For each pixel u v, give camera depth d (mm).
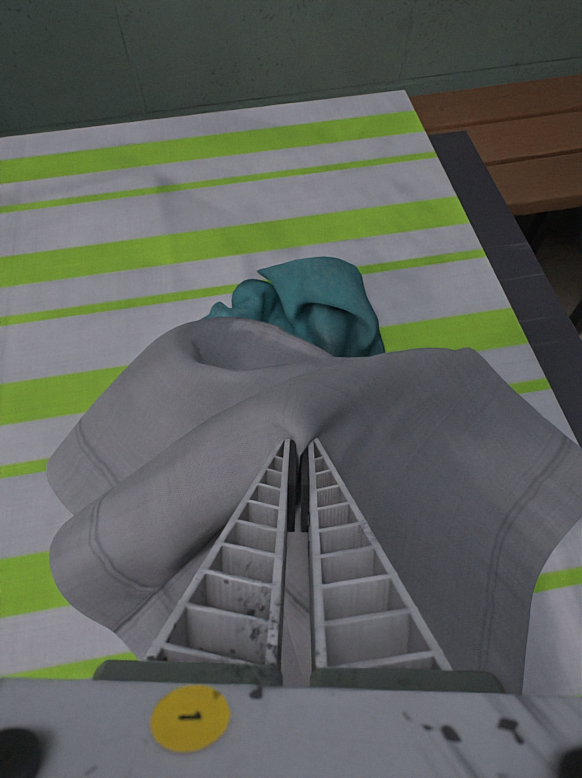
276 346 256
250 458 175
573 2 901
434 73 961
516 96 941
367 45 897
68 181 363
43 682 55
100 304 310
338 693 53
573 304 1278
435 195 351
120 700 52
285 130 387
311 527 117
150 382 225
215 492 179
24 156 377
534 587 228
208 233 337
